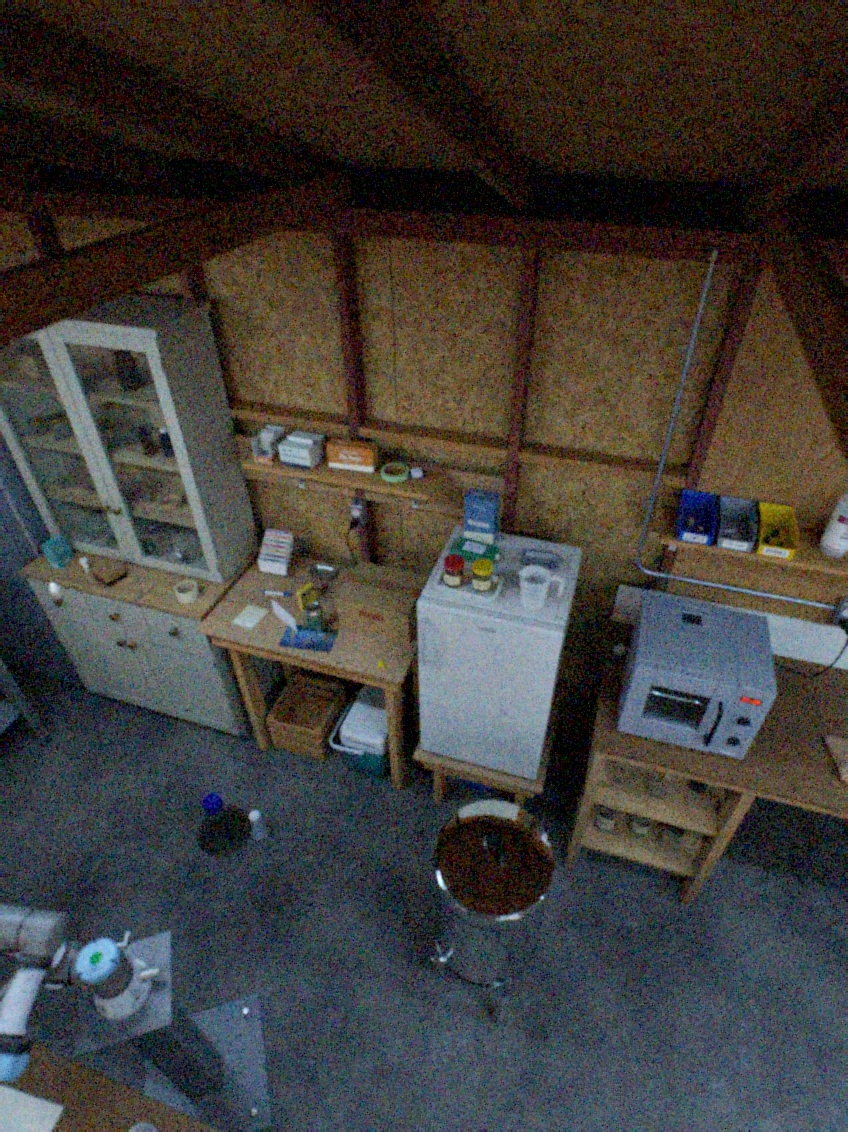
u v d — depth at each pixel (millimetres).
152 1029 1481
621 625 2492
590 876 2615
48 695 3346
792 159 1116
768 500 2028
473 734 2380
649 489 2231
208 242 1356
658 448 2129
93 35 986
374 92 1156
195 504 2424
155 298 2237
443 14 807
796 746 2052
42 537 2854
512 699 2188
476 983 2051
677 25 774
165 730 3177
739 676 1840
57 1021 2204
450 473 2340
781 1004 2256
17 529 2721
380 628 2441
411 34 823
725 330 1834
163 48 1021
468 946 1883
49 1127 1317
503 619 1982
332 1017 2222
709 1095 2054
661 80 962
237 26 905
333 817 2817
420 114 931
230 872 2621
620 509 2315
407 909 2511
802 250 1082
